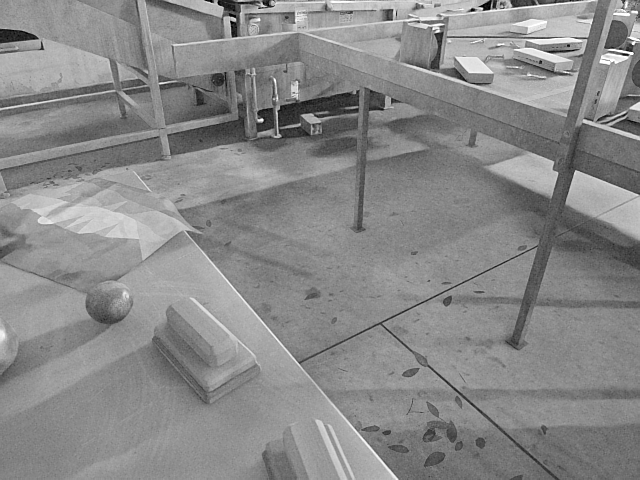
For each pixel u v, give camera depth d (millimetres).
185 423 446
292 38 2204
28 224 725
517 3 4177
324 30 2265
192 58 2025
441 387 1552
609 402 1507
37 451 421
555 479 1302
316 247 2196
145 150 3075
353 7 3203
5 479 400
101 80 4031
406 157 3011
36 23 2338
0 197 2547
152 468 409
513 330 1766
